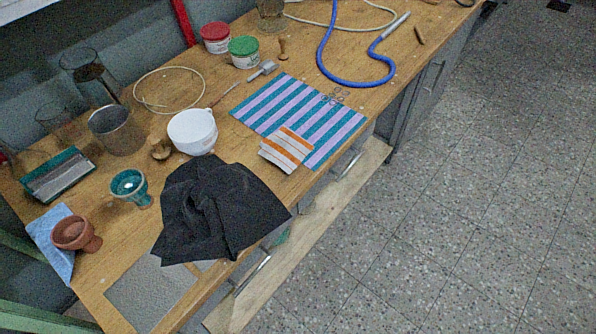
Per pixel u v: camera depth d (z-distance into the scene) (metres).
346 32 1.128
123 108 0.818
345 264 1.453
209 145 0.791
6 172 0.827
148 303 0.624
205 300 0.651
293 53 1.070
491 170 1.713
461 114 1.957
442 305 1.337
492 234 1.507
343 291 1.385
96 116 0.809
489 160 1.751
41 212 0.754
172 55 1.097
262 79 0.999
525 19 2.507
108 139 0.779
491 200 1.610
